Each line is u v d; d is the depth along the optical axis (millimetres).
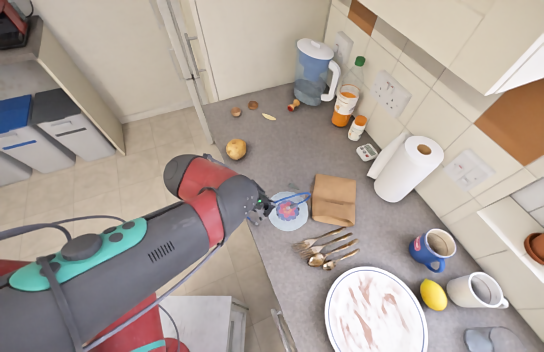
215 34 849
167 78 2039
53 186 1832
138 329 459
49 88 1745
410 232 756
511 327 624
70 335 194
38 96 1662
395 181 722
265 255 705
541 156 490
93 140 1808
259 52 973
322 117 1021
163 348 483
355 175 866
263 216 599
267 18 877
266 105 1051
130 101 2070
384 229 759
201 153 2041
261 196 641
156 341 472
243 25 863
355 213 786
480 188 628
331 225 761
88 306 201
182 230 268
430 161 625
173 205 290
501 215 640
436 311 639
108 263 218
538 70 277
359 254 714
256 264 1566
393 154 761
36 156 1727
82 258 211
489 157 581
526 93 477
